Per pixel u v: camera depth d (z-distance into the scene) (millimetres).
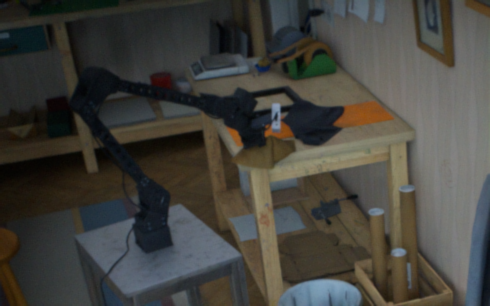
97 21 5201
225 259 2661
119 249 2765
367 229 3692
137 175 2635
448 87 2702
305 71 3633
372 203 3763
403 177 3148
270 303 3213
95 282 2938
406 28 2935
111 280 2603
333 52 3838
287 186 4079
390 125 3108
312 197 4005
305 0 5527
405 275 2926
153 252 2732
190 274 2611
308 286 3096
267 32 5059
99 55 5292
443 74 2717
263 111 3268
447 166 2849
